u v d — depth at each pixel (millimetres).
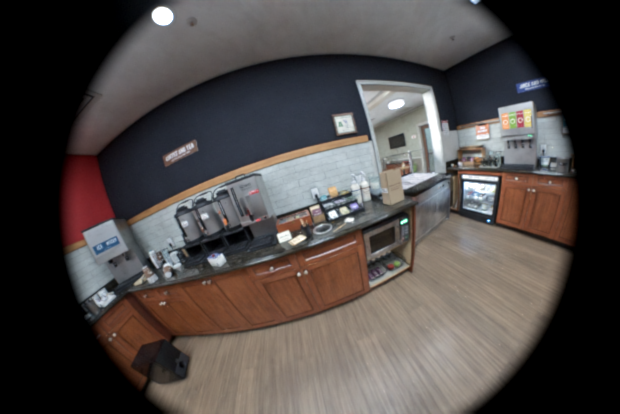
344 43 981
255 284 901
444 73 1452
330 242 946
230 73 981
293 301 1020
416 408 277
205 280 810
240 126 1155
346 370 627
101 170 735
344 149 1424
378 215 994
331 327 998
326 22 698
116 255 658
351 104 1327
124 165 860
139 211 1030
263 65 1035
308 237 978
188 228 984
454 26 553
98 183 706
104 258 546
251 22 548
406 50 1077
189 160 1102
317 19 657
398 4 485
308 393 511
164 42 362
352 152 1450
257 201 1020
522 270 583
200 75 834
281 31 713
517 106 588
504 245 922
